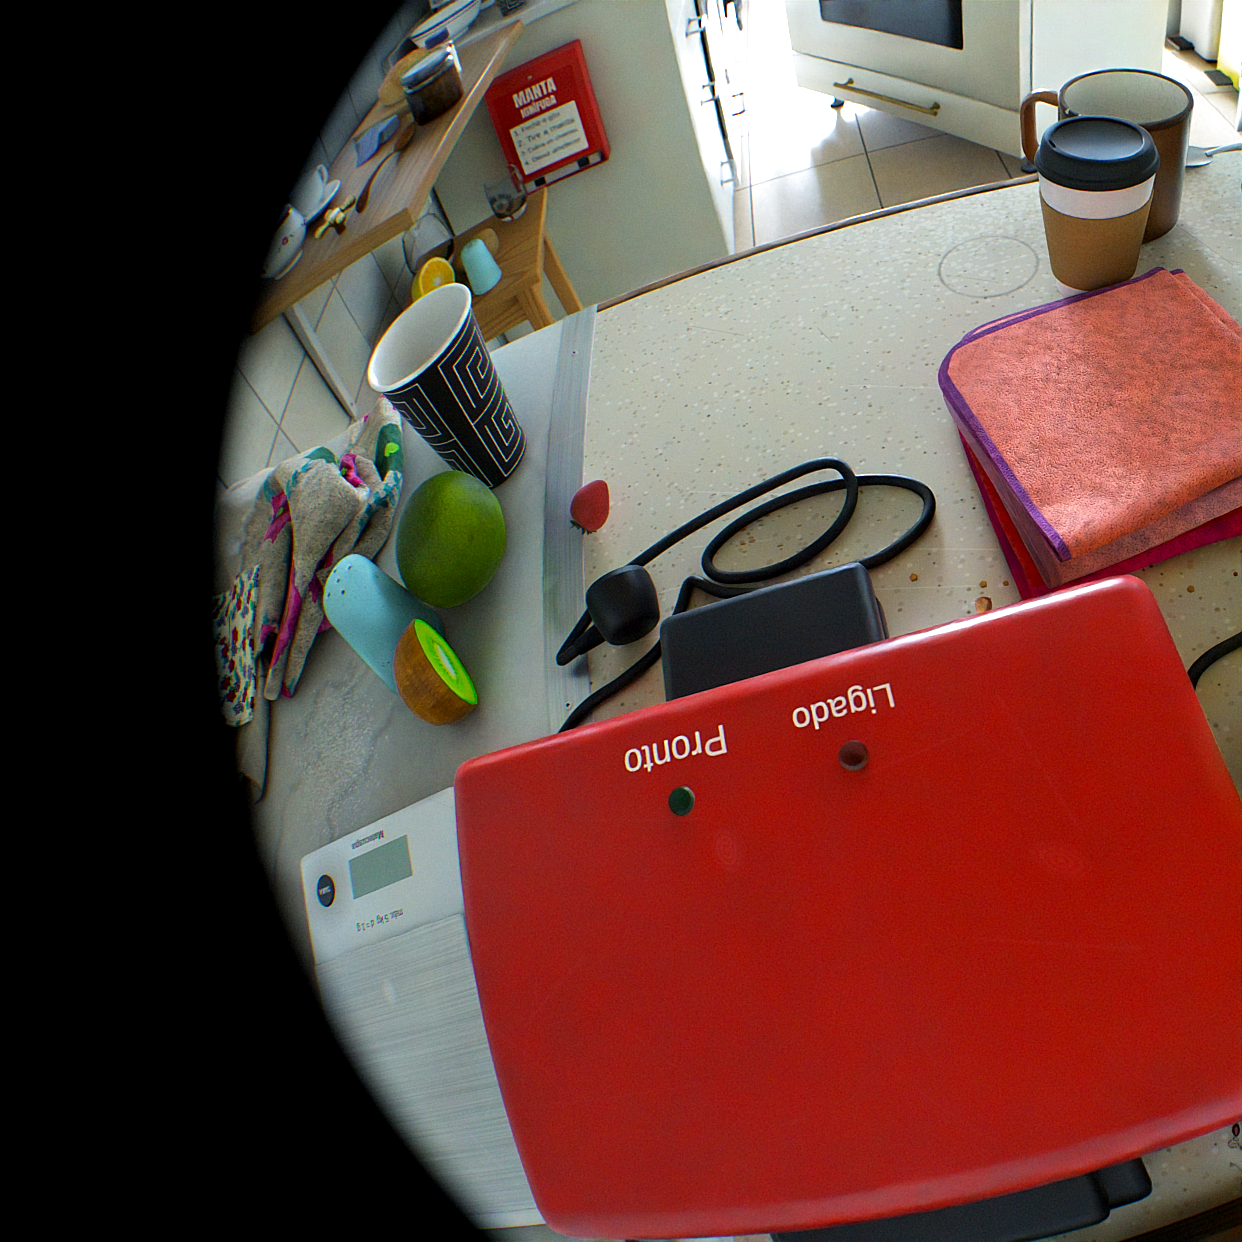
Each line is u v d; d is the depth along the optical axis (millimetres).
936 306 489
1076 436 406
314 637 319
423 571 310
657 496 406
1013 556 394
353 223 562
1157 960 224
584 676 349
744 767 240
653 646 363
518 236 978
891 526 408
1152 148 416
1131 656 272
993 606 391
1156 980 221
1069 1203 205
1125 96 501
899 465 427
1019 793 246
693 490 410
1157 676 269
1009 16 1565
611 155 1245
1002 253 518
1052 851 238
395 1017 221
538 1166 157
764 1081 192
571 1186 157
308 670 319
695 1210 165
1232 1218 237
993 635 271
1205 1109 203
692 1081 187
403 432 416
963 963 218
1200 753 258
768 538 399
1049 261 516
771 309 482
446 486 321
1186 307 457
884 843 234
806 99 2240
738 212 1916
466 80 738
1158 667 271
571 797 226
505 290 914
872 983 212
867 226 527
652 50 1114
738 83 2321
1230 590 405
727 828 230
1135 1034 212
